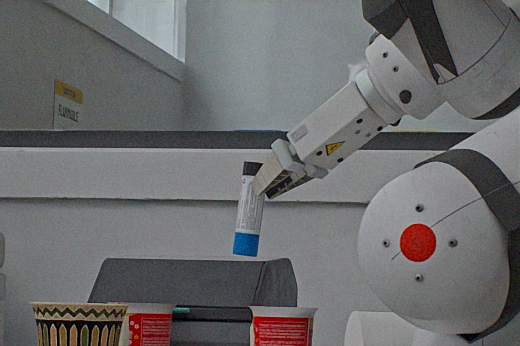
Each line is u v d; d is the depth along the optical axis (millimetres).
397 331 1334
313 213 1863
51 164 1921
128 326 1498
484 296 931
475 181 937
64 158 1918
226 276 1614
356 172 1845
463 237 920
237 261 1630
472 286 924
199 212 1891
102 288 1626
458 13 1304
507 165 954
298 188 1857
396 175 1836
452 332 974
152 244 1899
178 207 1897
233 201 1884
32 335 1919
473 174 940
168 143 1937
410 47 1328
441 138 1871
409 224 929
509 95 1332
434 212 925
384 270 939
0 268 1935
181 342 1568
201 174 1882
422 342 1066
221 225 1884
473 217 924
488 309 948
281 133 1910
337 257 1853
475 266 921
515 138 971
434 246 921
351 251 1851
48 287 1920
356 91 1464
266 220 1874
